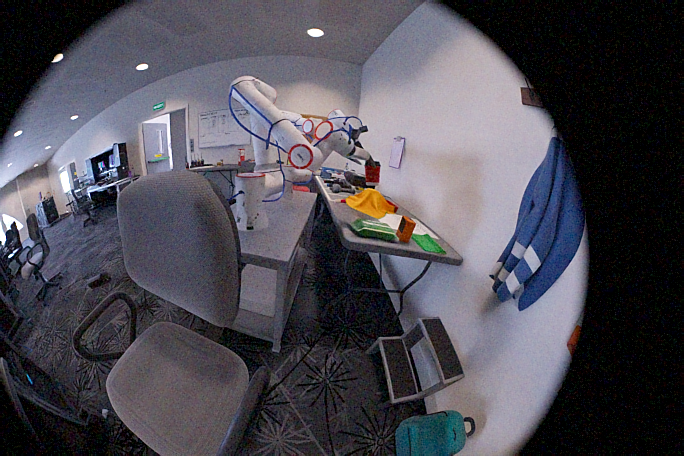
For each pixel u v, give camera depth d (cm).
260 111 41.7
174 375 38.8
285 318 95.7
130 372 34.9
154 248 31.9
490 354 33.6
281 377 84.7
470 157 48.8
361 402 70.8
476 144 41.2
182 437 24.6
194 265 28.4
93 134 219.9
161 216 27.1
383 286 150.9
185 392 35.4
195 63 156.4
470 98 29.3
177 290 33.0
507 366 21.6
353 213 91.1
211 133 262.4
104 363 65.7
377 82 131.2
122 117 213.8
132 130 241.0
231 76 191.8
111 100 160.8
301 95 213.3
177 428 26.3
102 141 241.2
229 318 31.5
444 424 27.4
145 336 46.9
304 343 103.6
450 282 72.3
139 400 29.0
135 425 23.0
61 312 78.6
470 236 58.3
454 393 45.0
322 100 215.0
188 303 33.1
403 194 126.8
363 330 111.8
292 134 43.4
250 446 51.7
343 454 47.4
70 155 237.4
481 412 22.6
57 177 275.0
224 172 312.0
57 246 169.0
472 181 52.0
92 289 113.1
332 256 187.3
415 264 109.5
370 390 76.1
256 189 59.2
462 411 33.7
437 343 58.9
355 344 102.8
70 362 51.6
